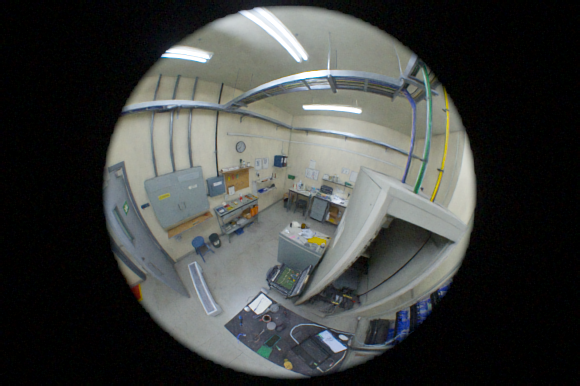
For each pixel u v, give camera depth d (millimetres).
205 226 1761
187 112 844
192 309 529
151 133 478
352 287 721
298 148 3422
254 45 368
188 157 1167
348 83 477
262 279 1473
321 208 3022
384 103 939
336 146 2753
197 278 951
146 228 619
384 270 535
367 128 2090
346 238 576
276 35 208
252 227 2695
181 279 877
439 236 159
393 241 621
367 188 500
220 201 1991
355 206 690
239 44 308
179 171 1024
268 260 1878
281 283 1124
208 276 1205
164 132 672
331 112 2225
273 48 445
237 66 673
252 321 482
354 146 2471
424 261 197
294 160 3649
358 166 2584
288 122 3057
